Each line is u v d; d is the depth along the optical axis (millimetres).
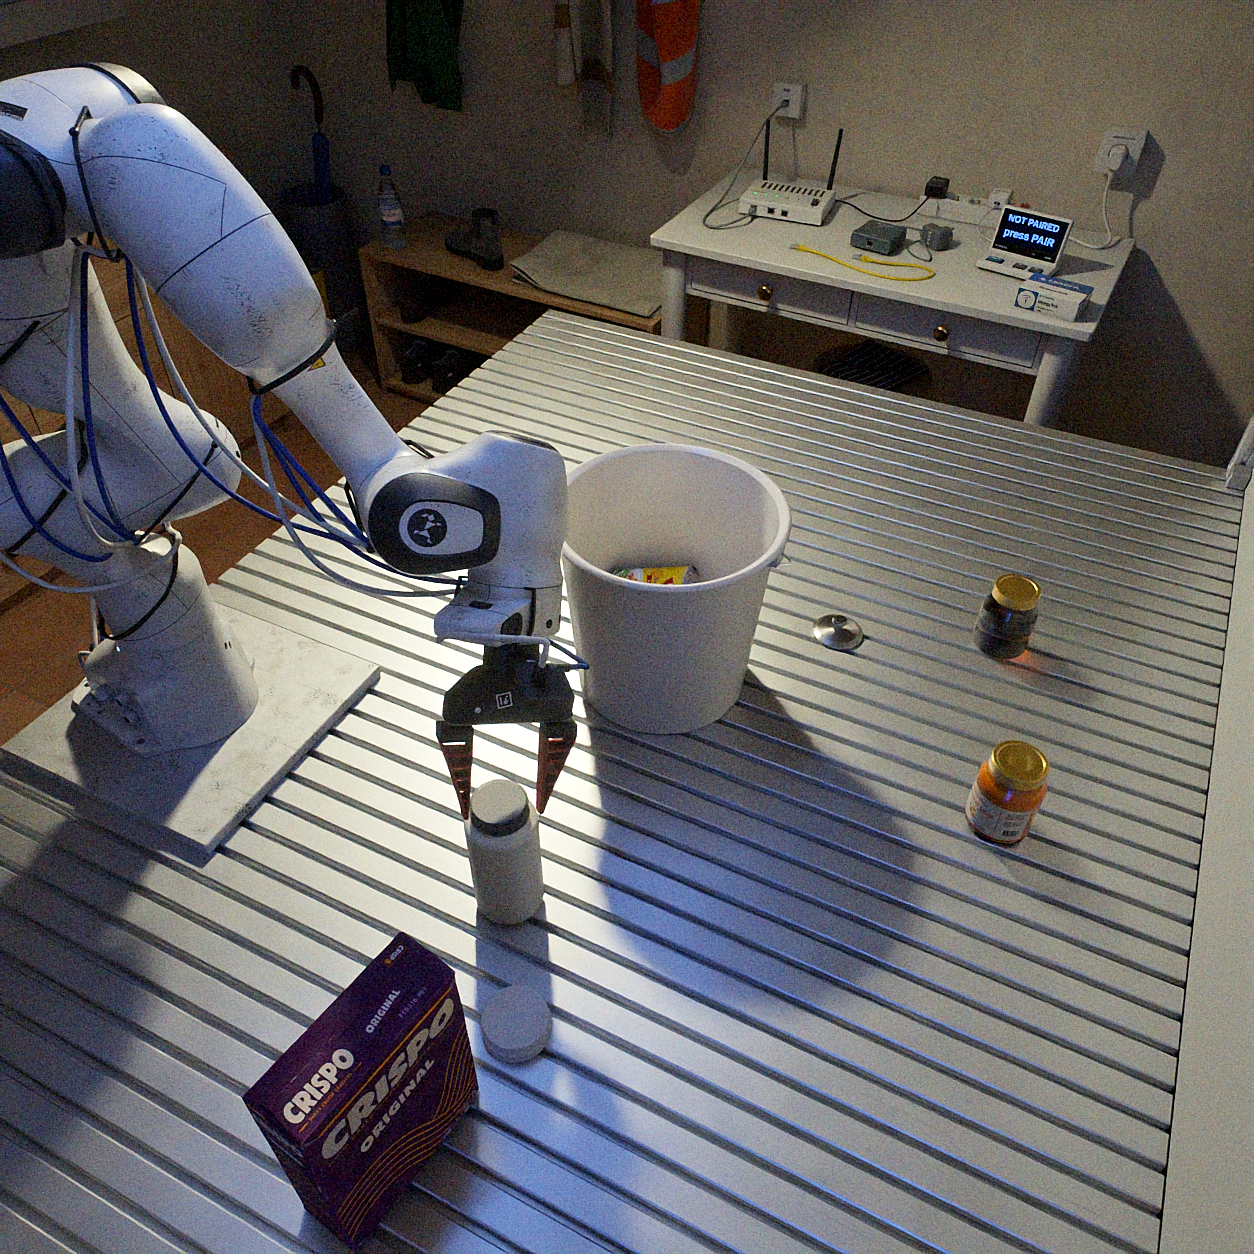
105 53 2688
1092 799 1215
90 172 761
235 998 1027
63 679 2375
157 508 1048
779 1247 871
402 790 1220
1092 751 1269
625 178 2863
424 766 1243
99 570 1060
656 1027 1008
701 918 1096
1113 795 1220
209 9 2908
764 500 1228
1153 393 2543
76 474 858
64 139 772
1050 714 1313
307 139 3307
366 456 965
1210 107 2155
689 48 2450
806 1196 900
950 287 2157
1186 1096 934
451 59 2777
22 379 929
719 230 2366
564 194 2983
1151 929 1092
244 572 1503
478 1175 921
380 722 1301
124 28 2712
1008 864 1148
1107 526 1599
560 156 2917
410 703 1318
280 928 1083
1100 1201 901
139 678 1183
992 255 2227
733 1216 888
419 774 1233
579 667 999
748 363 1964
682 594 1100
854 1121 946
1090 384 2601
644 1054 995
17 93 775
